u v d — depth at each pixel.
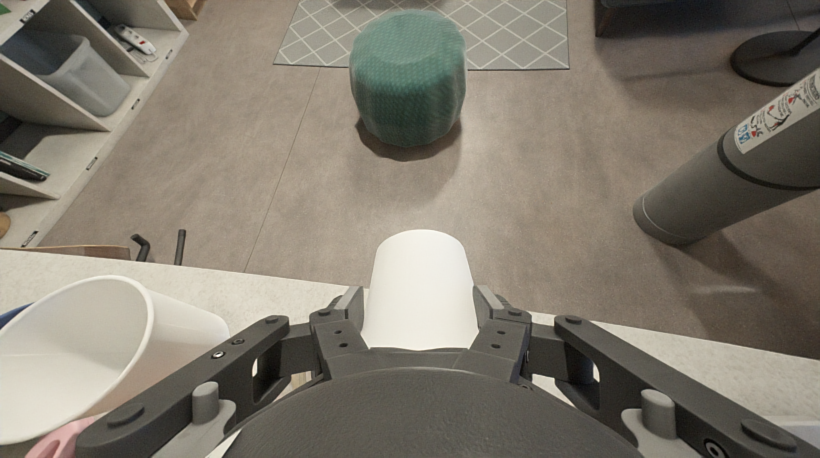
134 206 1.343
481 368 0.068
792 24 1.404
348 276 1.117
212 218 1.283
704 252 1.044
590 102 1.355
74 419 0.168
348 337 0.089
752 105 1.263
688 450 0.068
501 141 1.314
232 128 1.496
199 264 1.197
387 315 0.147
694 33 1.451
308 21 1.793
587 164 1.225
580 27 1.556
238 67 1.684
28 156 1.452
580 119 1.322
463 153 1.307
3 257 0.323
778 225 1.063
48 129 1.517
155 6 1.686
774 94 1.273
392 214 1.212
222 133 1.487
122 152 1.481
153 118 1.564
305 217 1.244
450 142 1.339
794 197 0.802
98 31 1.451
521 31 1.584
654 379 0.078
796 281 0.991
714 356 0.232
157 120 1.557
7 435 0.170
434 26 1.116
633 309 0.986
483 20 1.651
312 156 1.378
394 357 0.089
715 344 0.235
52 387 0.204
